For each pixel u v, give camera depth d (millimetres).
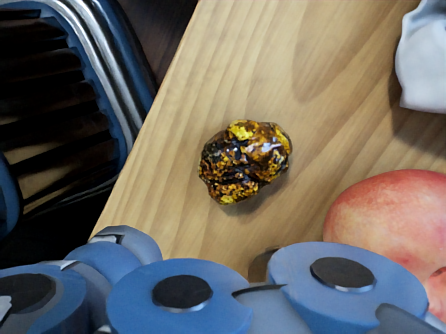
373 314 51
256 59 227
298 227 257
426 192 184
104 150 726
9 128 542
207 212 256
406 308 53
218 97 234
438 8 204
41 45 661
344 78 228
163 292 55
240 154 214
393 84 229
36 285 77
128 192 254
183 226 260
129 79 812
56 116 647
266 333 51
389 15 218
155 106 236
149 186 252
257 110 235
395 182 192
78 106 714
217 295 55
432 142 238
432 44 186
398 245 177
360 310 52
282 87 231
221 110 236
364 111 234
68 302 74
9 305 71
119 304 53
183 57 228
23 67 576
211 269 62
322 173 246
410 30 205
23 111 546
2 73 532
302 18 220
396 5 217
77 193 815
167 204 255
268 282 59
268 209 254
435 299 185
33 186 531
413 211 178
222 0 218
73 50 714
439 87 188
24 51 626
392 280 59
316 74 228
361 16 219
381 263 64
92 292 83
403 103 204
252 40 224
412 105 199
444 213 178
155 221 259
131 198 255
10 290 75
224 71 229
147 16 931
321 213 254
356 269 61
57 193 597
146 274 60
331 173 246
